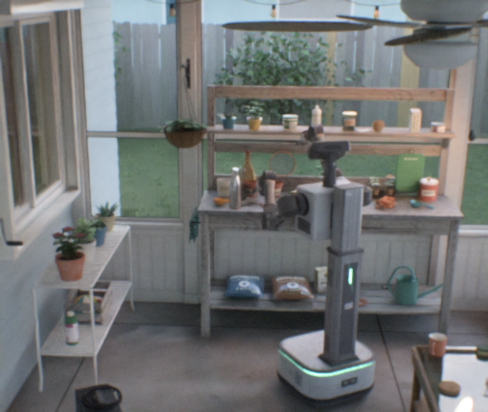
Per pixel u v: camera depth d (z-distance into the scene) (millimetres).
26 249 4114
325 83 11769
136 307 5122
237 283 4761
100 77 5713
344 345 3840
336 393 3848
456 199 4860
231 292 4690
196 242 5050
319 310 4621
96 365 4010
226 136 4848
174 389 4081
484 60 11535
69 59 4673
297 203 3700
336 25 2024
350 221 3642
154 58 11787
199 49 4672
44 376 4206
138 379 4182
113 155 6274
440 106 11793
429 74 11644
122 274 5170
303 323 4898
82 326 4313
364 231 4414
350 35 11521
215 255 5086
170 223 5029
